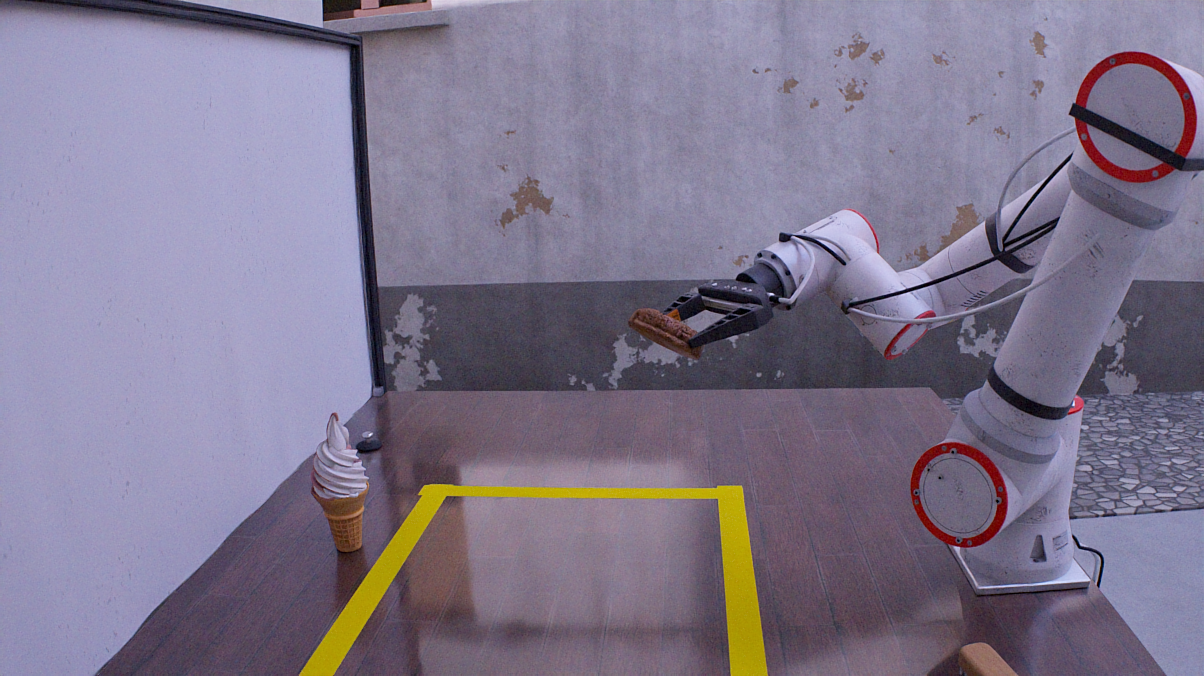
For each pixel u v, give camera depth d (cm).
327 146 157.4
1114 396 412.2
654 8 383.9
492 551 115.3
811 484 133.2
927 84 385.1
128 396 95.3
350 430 162.4
